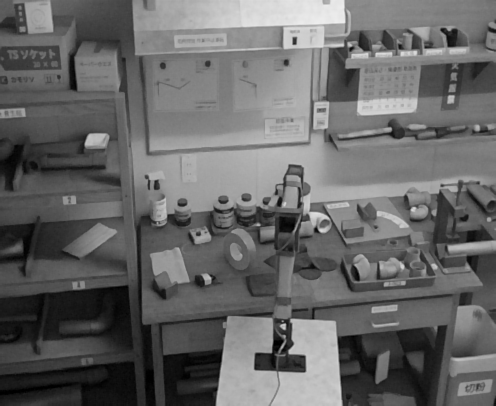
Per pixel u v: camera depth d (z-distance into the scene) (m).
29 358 2.934
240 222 3.148
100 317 3.060
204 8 2.545
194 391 3.189
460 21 3.093
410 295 2.765
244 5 2.567
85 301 3.267
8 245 2.883
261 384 2.307
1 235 2.988
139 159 3.124
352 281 2.733
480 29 3.123
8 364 2.915
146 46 2.533
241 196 3.135
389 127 3.181
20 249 2.889
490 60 2.986
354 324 2.793
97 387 3.396
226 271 2.867
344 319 2.775
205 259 2.940
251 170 3.236
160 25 2.518
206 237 3.042
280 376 2.340
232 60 3.001
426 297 2.807
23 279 2.789
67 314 3.184
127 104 2.947
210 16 2.546
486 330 3.304
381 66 2.916
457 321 3.373
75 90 2.594
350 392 3.261
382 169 3.347
